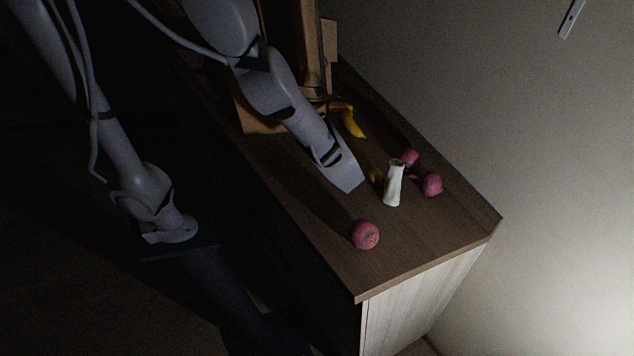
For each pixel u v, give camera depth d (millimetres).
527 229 698
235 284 742
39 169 1085
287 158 603
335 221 582
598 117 448
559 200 592
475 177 716
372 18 632
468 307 1097
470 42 516
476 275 952
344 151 470
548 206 619
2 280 889
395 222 652
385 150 762
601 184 510
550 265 712
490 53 504
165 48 596
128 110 1301
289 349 1244
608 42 379
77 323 945
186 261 566
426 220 699
